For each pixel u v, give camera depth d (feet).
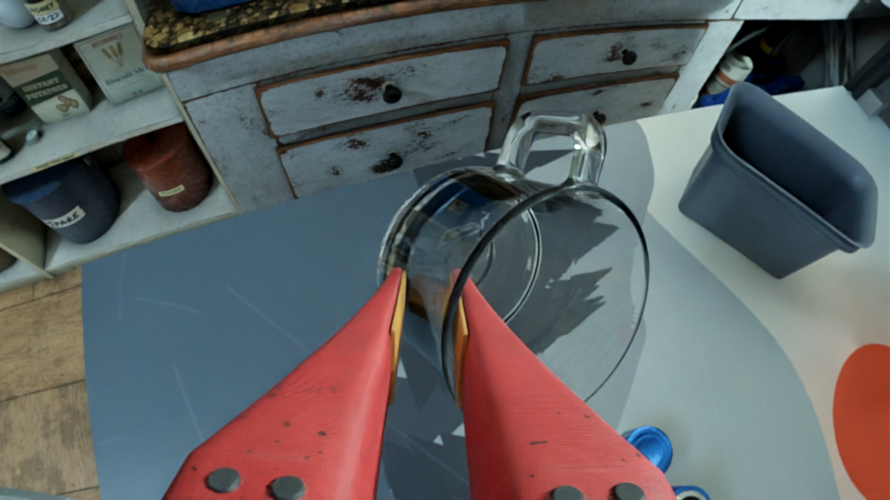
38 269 3.998
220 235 1.575
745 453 1.366
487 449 0.235
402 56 2.412
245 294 1.492
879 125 2.194
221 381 1.364
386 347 0.337
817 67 4.712
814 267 1.706
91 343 1.365
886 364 1.533
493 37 2.517
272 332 1.446
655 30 2.766
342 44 2.237
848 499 1.295
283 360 1.411
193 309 1.454
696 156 1.895
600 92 3.230
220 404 1.334
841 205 1.463
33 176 3.426
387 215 1.655
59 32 2.253
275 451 0.200
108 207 4.208
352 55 2.323
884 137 2.152
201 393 1.341
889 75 2.086
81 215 3.878
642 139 1.905
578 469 0.203
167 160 3.810
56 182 3.435
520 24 2.483
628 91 3.317
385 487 1.276
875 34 3.907
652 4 2.588
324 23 1.928
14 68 2.597
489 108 3.028
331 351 0.305
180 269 1.509
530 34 2.575
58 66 2.731
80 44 2.638
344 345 0.315
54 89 2.875
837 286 1.676
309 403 0.243
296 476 0.187
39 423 3.589
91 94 3.223
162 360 1.371
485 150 3.458
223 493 0.171
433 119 2.951
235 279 1.511
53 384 3.769
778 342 1.548
